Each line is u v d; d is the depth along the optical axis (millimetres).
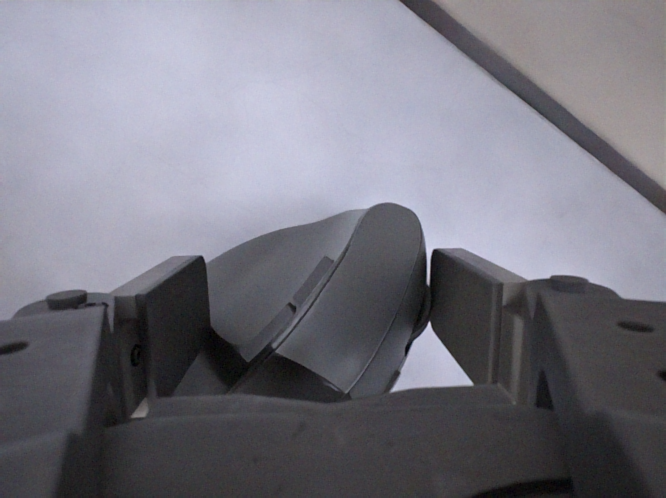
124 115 134
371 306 80
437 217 148
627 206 155
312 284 82
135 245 139
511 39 140
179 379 81
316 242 117
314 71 139
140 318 67
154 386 69
